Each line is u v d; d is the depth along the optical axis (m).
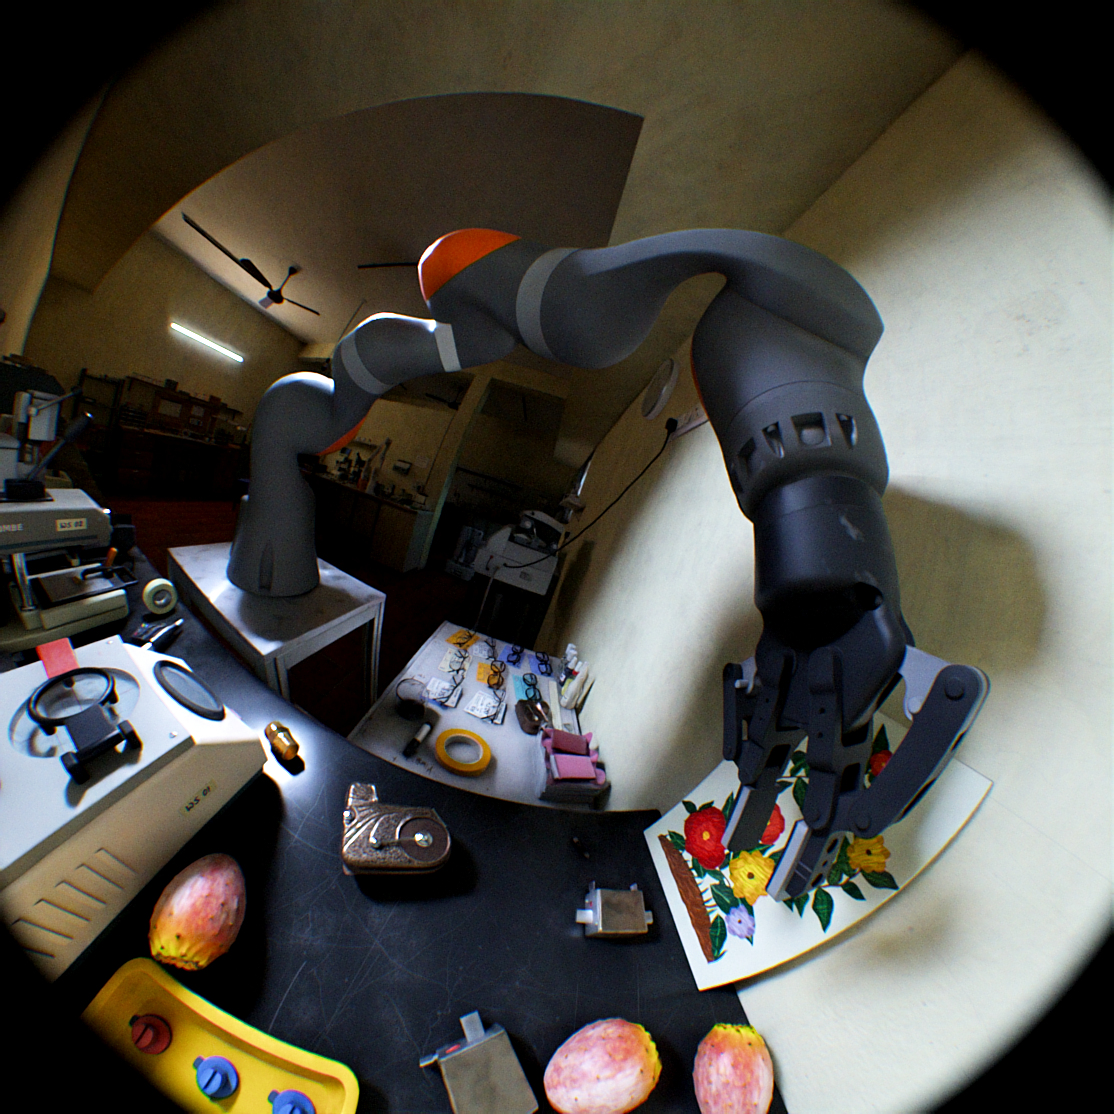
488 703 0.604
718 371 0.114
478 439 5.526
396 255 1.034
